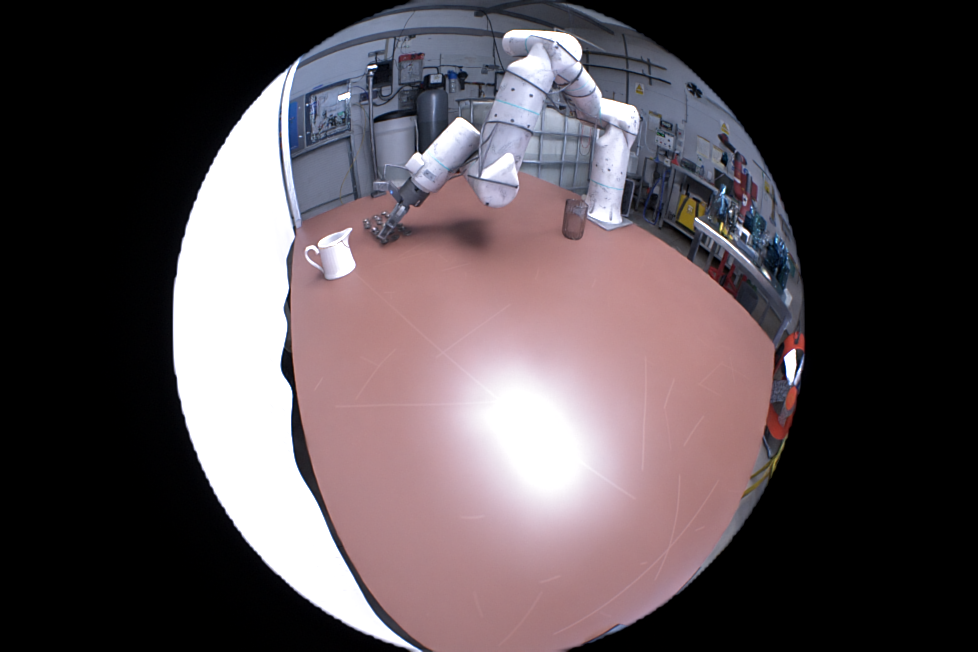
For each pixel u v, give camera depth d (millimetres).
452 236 719
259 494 129
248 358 244
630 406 370
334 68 1630
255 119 225
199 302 132
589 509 267
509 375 413
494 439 340
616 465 306
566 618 154
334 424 337
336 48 1289
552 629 141
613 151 667
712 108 1331
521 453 326
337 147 2520
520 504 278
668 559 183
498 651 109
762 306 1854
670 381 398
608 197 776
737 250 727
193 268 113
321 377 392
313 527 193
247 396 217
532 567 218
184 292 93
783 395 645
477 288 558
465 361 430
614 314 514
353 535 229
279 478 191
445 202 911
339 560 188
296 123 1760
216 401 133
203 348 134
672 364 424
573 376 411
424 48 2088
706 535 183
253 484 128
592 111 612
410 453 321
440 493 286
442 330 475
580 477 299
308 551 142
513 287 563
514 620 161
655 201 2965
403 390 388
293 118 1680
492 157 512
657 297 563
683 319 512
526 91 402
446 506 274
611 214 813
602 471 302
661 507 250
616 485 286
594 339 466
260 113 257
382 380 398
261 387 264
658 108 2239
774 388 809
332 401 363
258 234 390
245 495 103
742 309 560
